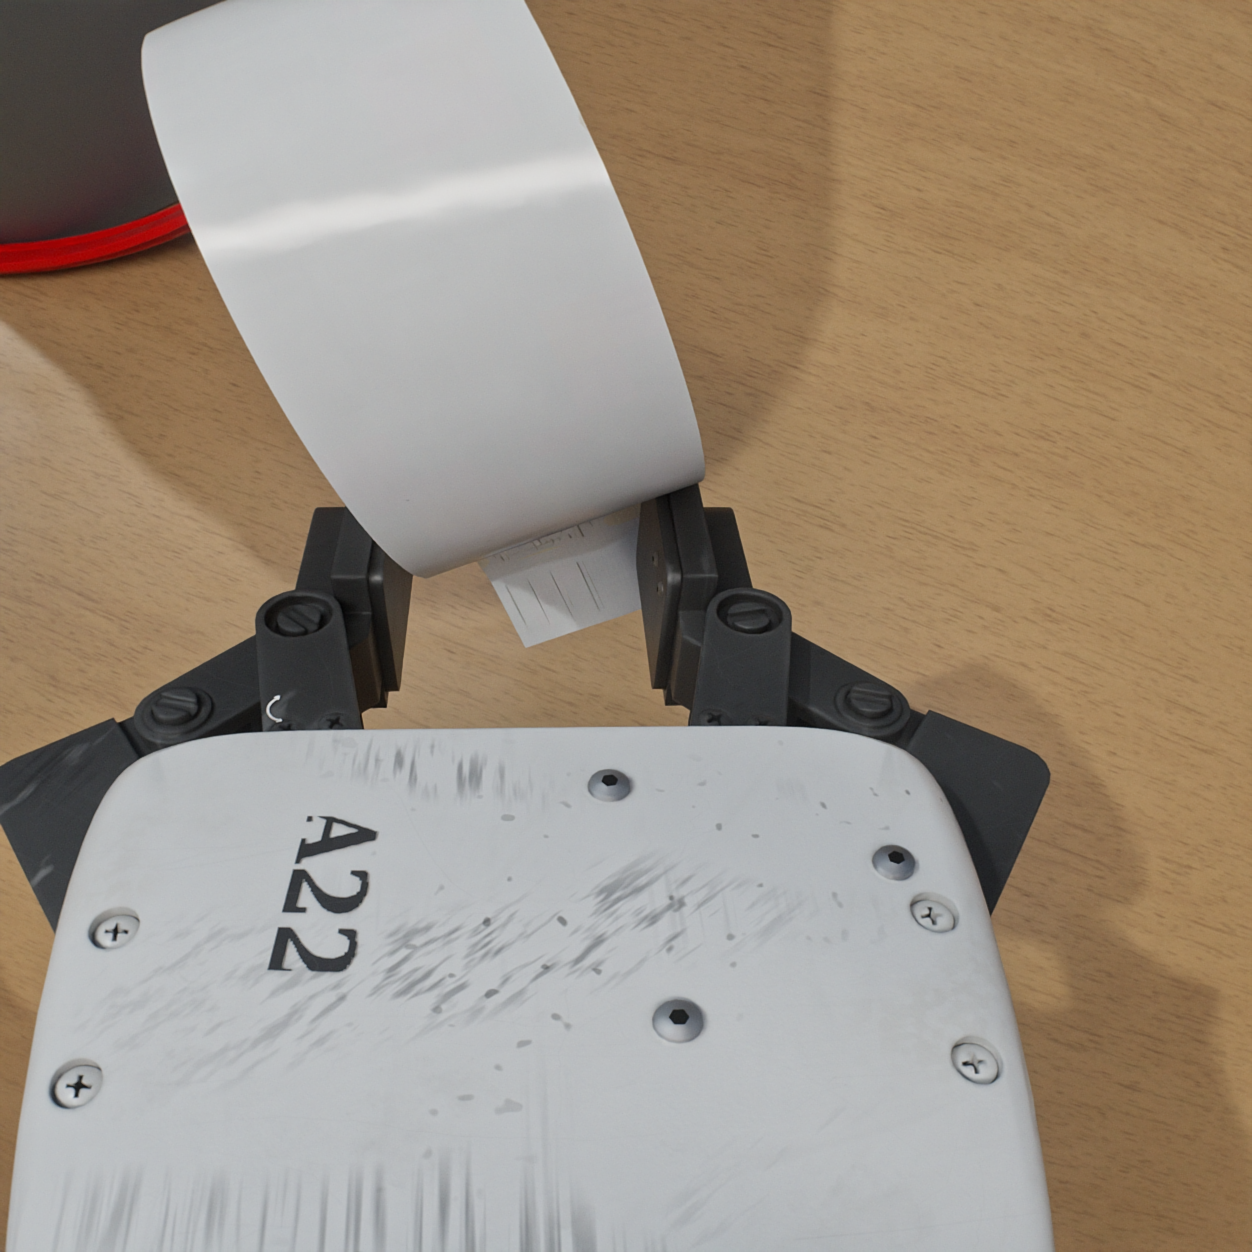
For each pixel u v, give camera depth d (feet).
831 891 0.364
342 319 0.377
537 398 0.410
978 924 0.364
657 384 0.419
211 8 0.411
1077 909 1.256
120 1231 0.263
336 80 0.364
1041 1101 1.237
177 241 1.352
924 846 0.386
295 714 0.449
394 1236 0.263
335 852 0.364
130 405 1.335
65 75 1.009
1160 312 1.314
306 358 0.382
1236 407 1.302
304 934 0.337
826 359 1.318
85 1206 0.269
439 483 0.431
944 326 1.319
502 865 0.362
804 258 1.330
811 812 0.393
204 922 0.340
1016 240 1.326
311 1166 0.277
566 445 0.433
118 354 1.341
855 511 1.302
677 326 1.326
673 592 0.533
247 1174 0.275
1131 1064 1.238
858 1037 0.320
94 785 0.443
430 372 0.393
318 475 1.321
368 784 0.392
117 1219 0.265
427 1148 0.282
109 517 1.323
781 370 1.318
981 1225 0.279
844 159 1.340
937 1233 0.275
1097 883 1.258
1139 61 1.345
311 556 0.555
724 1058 0.310
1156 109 1.338
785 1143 0.291
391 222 0.367
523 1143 0.285
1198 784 1.265
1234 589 1.283
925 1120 0.302
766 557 1.300
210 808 0.380
